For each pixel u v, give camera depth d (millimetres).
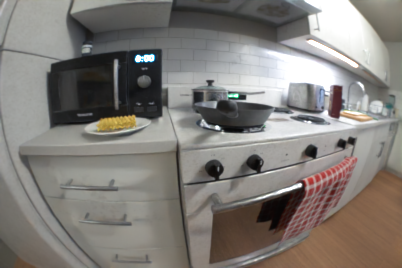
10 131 199
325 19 675
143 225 400
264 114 407
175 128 442
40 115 352
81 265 320
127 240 405
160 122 492
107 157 322
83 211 336
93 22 521
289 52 1029
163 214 405
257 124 426
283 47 1005
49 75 383
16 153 218
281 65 1040
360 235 595
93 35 670
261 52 974
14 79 197
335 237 697
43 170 273
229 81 976
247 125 416
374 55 971
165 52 828
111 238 387
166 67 856
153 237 425
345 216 869
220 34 874
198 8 737
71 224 334
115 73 400
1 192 141
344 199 841
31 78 279
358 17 770
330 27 701
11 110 202
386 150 1138
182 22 795
